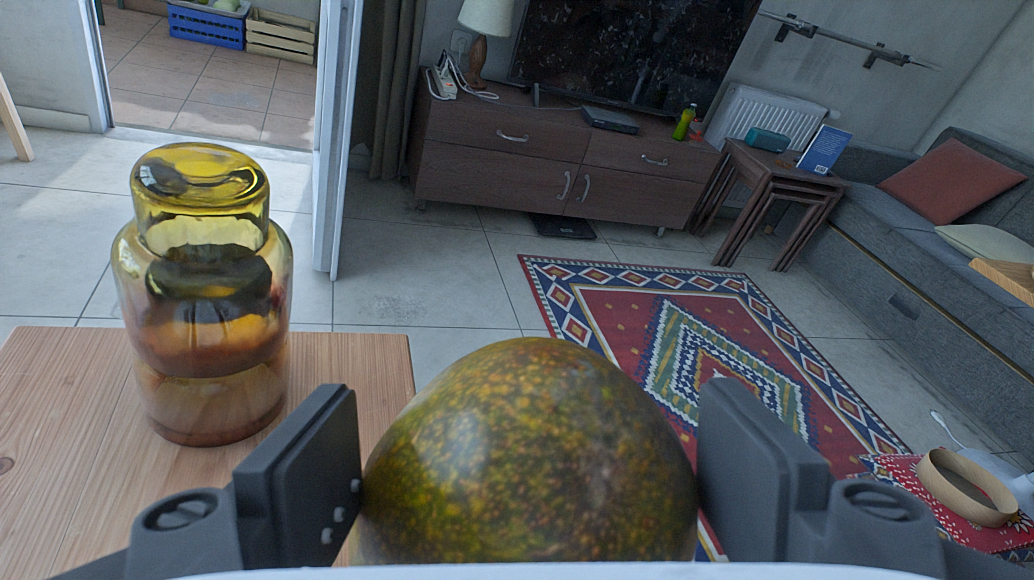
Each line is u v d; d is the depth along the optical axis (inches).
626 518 3.85
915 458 62.13
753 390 72.91
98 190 68.55
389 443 4.59
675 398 67.09
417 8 73.30
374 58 81.67
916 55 107.88
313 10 132.03
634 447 4.06
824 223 105.98
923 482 57.89
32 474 10.21
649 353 73.03
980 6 104.47
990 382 78.94
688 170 91.88
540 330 70.82
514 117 77.49
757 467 3.55
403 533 4.10
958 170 101.92
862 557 2.53
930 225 100.71
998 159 101.46
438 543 3.89
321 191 59.92
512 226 91.30
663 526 3.95
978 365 80.45
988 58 111.87
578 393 4.15
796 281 105.50
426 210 87.53
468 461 3.95
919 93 114.34
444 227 84.90
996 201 101.30
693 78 89.90
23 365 11.90
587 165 86.01
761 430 3.65
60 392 11.64
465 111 75.02
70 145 74.57
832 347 88.72
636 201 93.23
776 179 92.50
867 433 72.35
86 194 67.30
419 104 81.76
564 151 83.20
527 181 84.91
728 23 85.35
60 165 70.45
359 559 4.71
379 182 90.61
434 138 76.36
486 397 4.23
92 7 71.15
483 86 82.39
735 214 122.42
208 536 2.78
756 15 93.60
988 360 79.34
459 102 74.94
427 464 4.11
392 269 72.44
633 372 68.85
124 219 65.56
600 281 84.46
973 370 80.99
